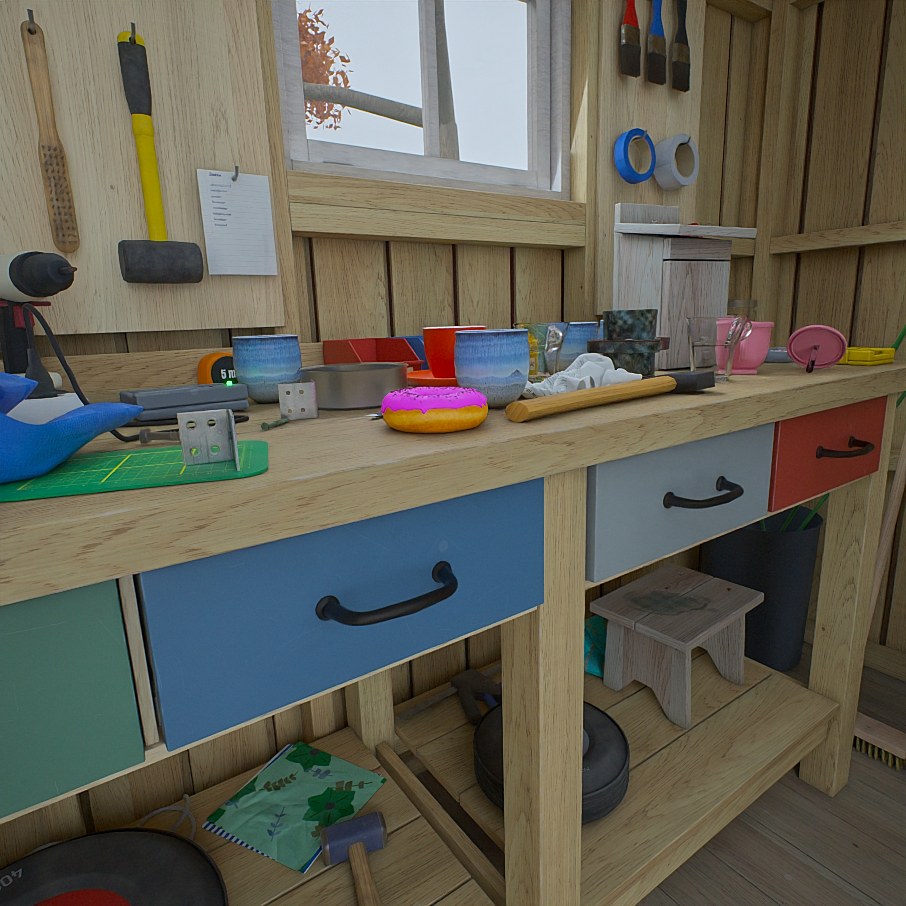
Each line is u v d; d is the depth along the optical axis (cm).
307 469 44.1
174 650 41.9
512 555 59.1
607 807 93.2
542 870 71.8
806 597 164.4
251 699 45.7
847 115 159.4
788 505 90.7
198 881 76.3
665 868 93.8
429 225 114.5
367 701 113.5
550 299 144.2
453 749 111.2
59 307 82.2
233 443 43.7
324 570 47.6
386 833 90.3
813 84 166.4
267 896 83.9
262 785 103.8
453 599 55.7
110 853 80.8
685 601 122.4
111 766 40.7
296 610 46.7
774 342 184.0
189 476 42.1
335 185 102.8
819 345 98.8
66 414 43.0
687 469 74.0
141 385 88.7
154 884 76.1
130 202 85.0
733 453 79.4
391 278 119.8
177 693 42.5
